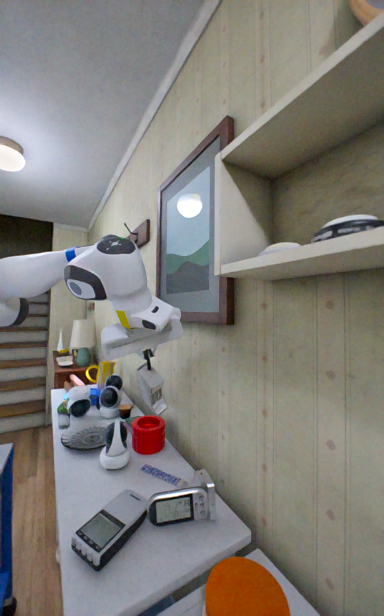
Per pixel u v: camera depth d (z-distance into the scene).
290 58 0.449
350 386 0.344
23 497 1.504
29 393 2.602
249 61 0.546
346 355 0.351
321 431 0.378
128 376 1.263
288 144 0.365
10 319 0.677
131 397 1.210
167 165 0.922
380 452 0.309
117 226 1.576
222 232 0.403
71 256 0.595
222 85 0.634
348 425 0.344
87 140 1.295
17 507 1.424
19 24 0.743
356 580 0.324
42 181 1.722
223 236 0.404
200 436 0.670
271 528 0.452
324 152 0.381
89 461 0.687
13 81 0.943
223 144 0.583
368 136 0.329
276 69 0.478
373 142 0.323
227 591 0.303
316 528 0.377
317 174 0.392
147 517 0.478
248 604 0.289
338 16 0.371
